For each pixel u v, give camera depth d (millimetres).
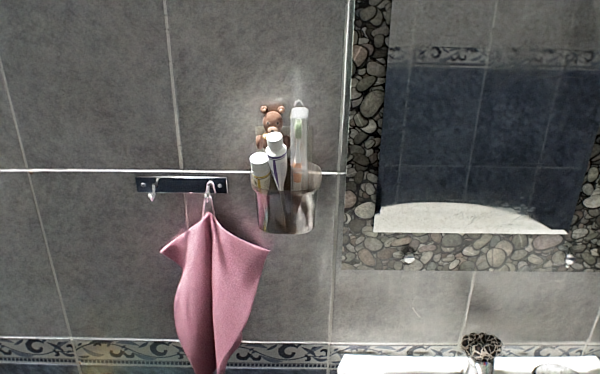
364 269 1330
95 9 1051
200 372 1361
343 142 1182
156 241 1313
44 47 1088
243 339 1465
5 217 1285
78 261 1345
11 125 1171
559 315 1412
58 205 1267
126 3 1045
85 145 1192
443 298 1389
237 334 1301
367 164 1192
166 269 1354
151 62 1101
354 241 1291
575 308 1400
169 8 1049
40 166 1218
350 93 1115
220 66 1103
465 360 1471
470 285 1368
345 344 1469
